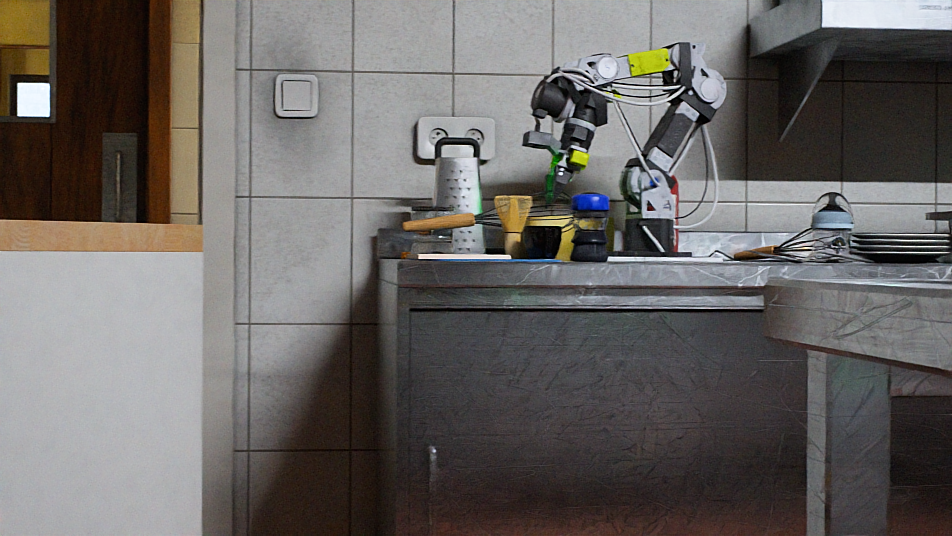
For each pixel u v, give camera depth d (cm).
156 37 475.5
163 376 222.4
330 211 323.4
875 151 335.3
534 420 261.9
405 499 257.2
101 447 212.3
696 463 264.8
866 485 96.9
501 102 326.9
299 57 322.5
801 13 296.5
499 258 264.4
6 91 1174.0
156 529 221.5
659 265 259.2
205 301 319.6
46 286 203.7
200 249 228.7
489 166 326.8
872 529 97.0
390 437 271.6
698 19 331.1
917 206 336.4
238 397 321.8
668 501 264.4
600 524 263.2
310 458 323.4
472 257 263.0
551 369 262.1
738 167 332.3
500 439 261.3
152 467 220.7
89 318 210.2
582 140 282.4
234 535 322.0
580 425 262.7
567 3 328.2
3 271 197.6
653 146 288.3
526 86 327.4
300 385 323.1
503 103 326.9
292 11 322.3
